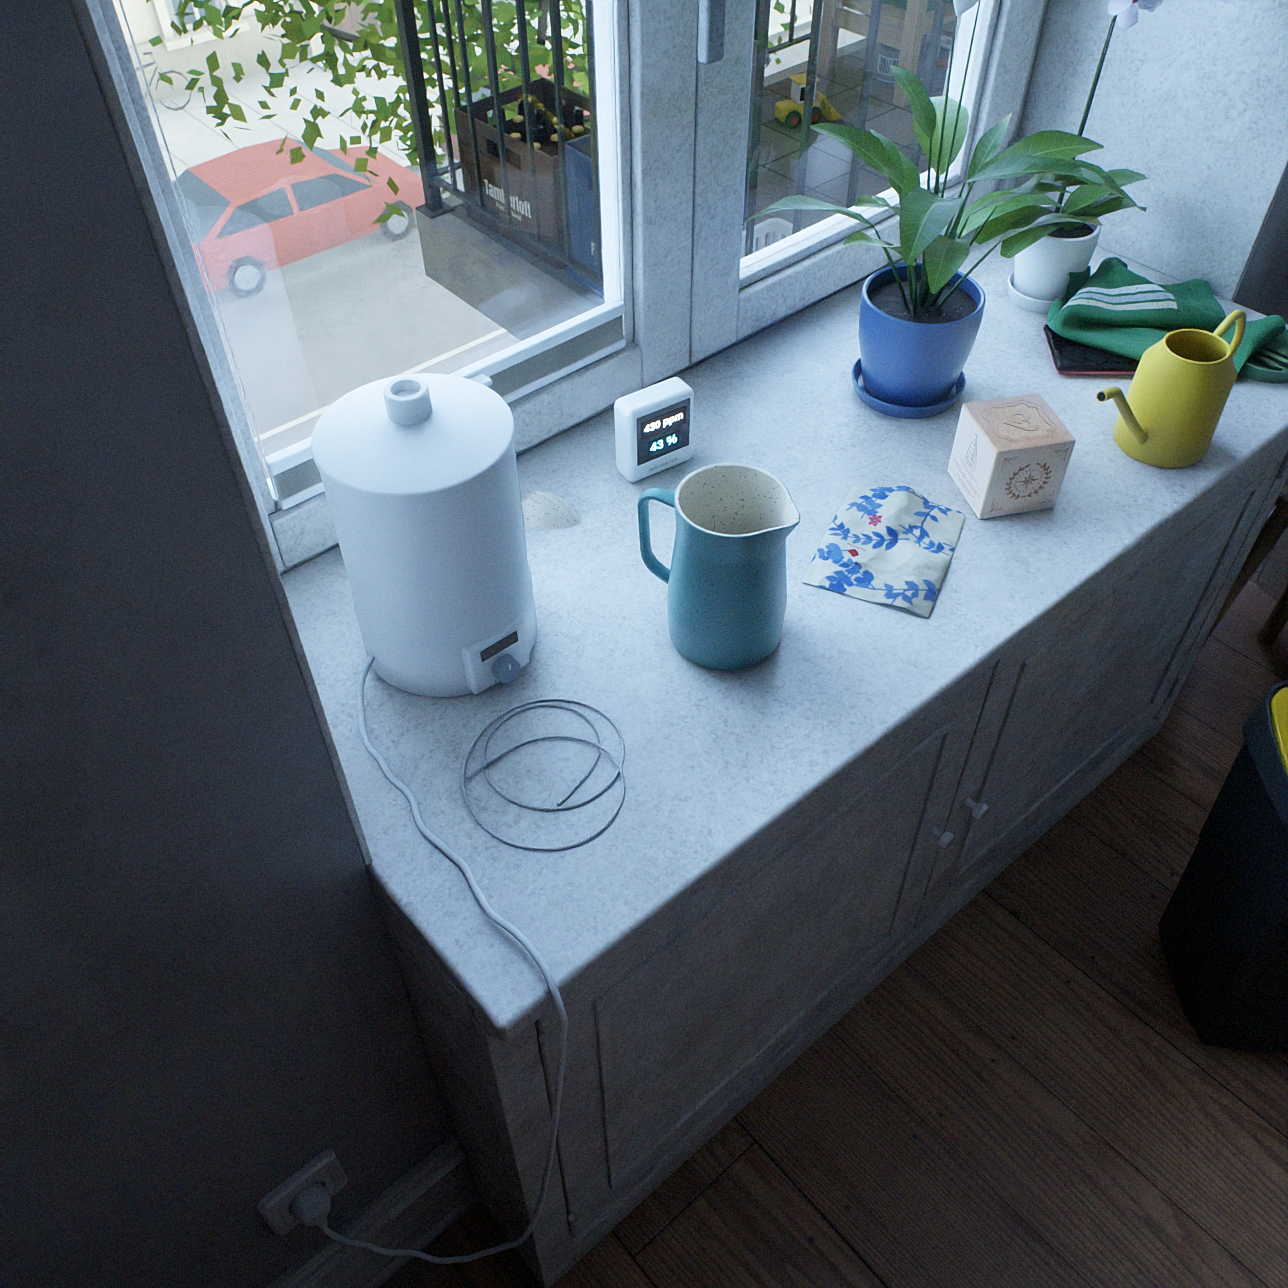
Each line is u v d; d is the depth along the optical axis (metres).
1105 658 1.484
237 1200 1.103
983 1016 1.617
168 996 0.867
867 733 1.030
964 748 1.304
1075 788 1.805
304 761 0.821
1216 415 1.241
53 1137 0.871
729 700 1.058
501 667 1.036
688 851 0.947
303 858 0.881
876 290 1.335
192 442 0.622
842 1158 1.489
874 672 1.079
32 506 0.583
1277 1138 1.505
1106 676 1.537
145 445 0.605
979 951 1.685
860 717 1.042
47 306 0.535
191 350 0.594
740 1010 1.293
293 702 0.781
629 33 1.097
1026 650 1.255
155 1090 0.921
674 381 1.242
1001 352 1.440
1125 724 1.767
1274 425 1.330
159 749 0.726
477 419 0.938
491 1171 1.252
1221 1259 1.409
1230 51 1.371
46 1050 0.813
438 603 0.976
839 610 1.136
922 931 1.649
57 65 0.486
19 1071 0.807
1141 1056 1.578
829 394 1.385
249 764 0.786
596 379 1.306
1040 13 1.475
